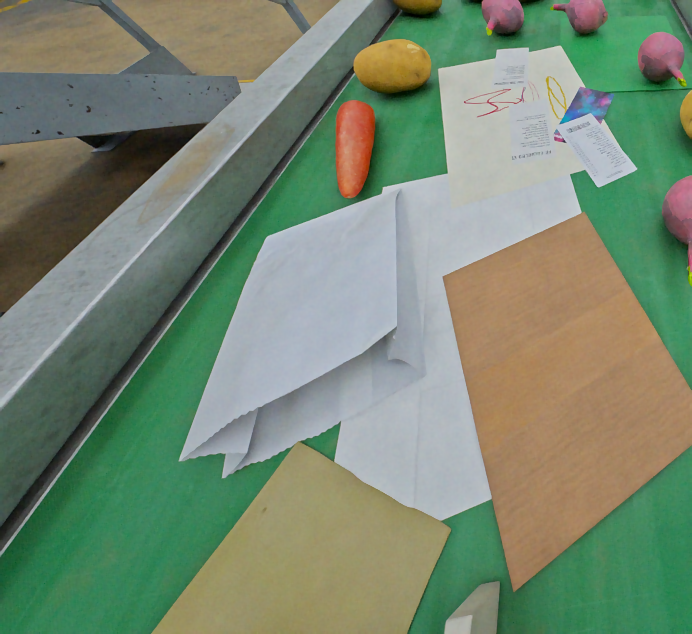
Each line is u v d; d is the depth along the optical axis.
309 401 0.241
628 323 0.277
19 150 1.509
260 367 0.222
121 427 0.230
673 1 0.746
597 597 0.185
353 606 0.179
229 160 0.336
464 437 0.229
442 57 0.560
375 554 0.193
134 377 0.250
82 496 0.208
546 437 0.226
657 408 0.239
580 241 0.328
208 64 2.004
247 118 0.374
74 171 1.432
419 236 0.333
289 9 1.734
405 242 0.326
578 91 0.495
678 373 0.254
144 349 0.268
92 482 0.212
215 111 1.369
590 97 0.489
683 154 0.416
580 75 0.527
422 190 0.372
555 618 0.180
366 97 0.484
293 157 0.411
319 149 0.412
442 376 0.253
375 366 0.257
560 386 0.246
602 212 0.356
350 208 0.341
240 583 0.182
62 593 0.183
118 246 0.268
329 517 0.202
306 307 0.254
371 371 0.254
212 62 2.020
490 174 0.388
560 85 0.507
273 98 0.399
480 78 0.520
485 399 0.240
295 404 0.240
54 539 0.196
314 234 0.315
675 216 0.295
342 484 0.212
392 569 0.189
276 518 0.201
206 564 0.188
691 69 0.548
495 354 0.259
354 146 0.373
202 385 0.247
